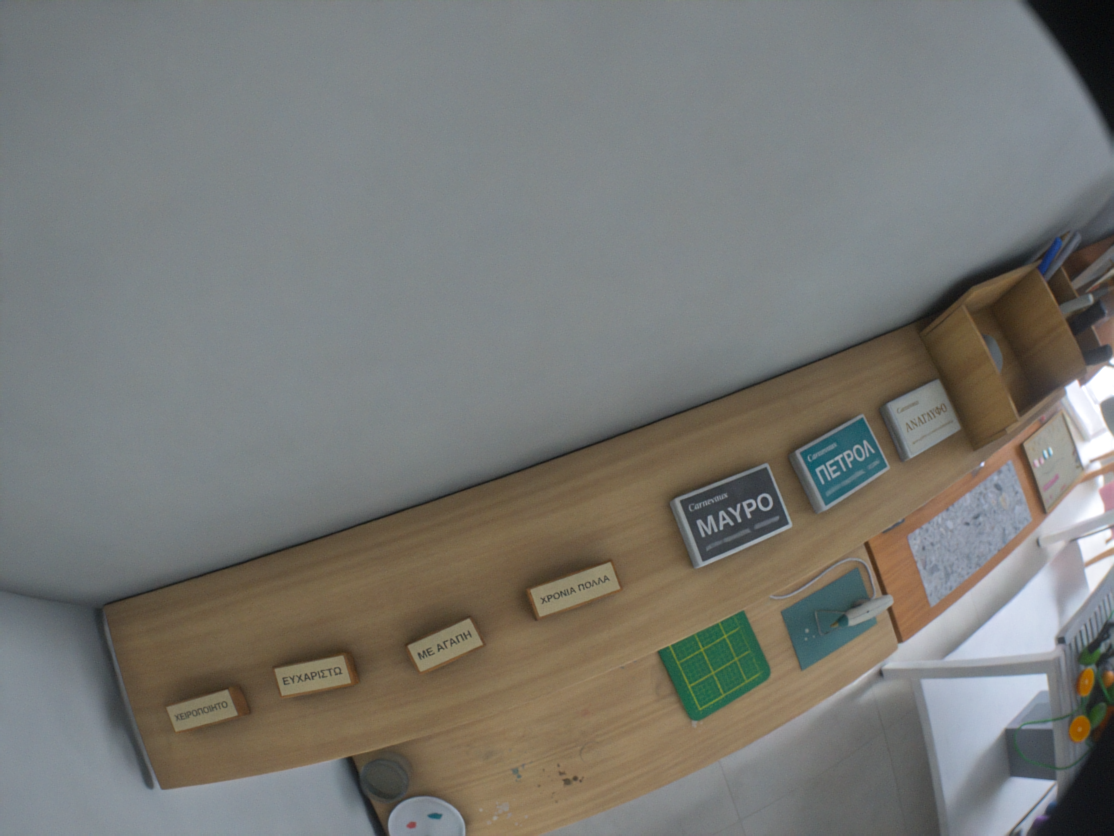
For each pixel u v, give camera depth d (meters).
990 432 0.445
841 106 0.162
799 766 1.572
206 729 0.388
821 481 0.447
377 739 0.394
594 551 0.444
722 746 0.941
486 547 0.444
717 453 0.470
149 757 0.375
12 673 0.276
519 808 0.906
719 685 0.978
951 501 1.116
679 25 0.118
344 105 0.114
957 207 0.276
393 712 0.401
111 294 0.134
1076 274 0.537
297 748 0.388
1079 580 1.515
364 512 0.424
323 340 0.200
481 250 0.186
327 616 0.423
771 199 0.211
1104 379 1.901
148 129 0.096
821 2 0.114
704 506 0.440
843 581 1.040
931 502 1.115
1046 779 1.073
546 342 0.268
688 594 0.433
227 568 0.432
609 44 0.120
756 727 0.952
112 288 0.133
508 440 0.385
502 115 0.134
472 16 0.102
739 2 0.113
